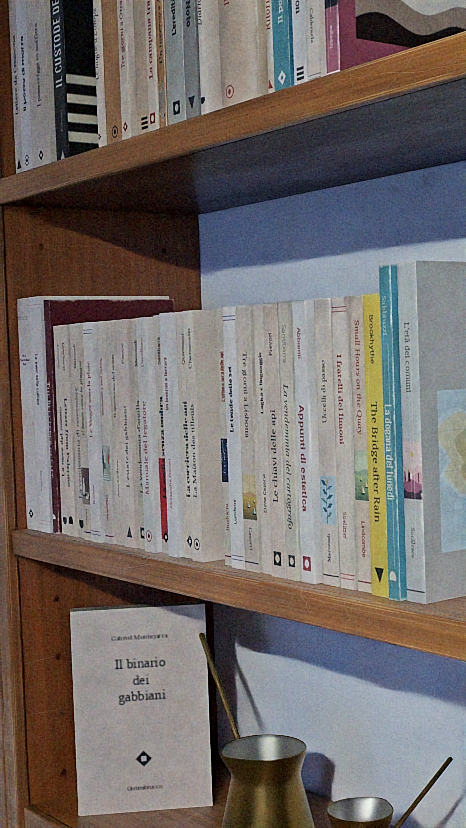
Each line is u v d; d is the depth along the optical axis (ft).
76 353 3.102
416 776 3.089
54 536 3.204
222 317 2.617
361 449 2.283
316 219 3.278
